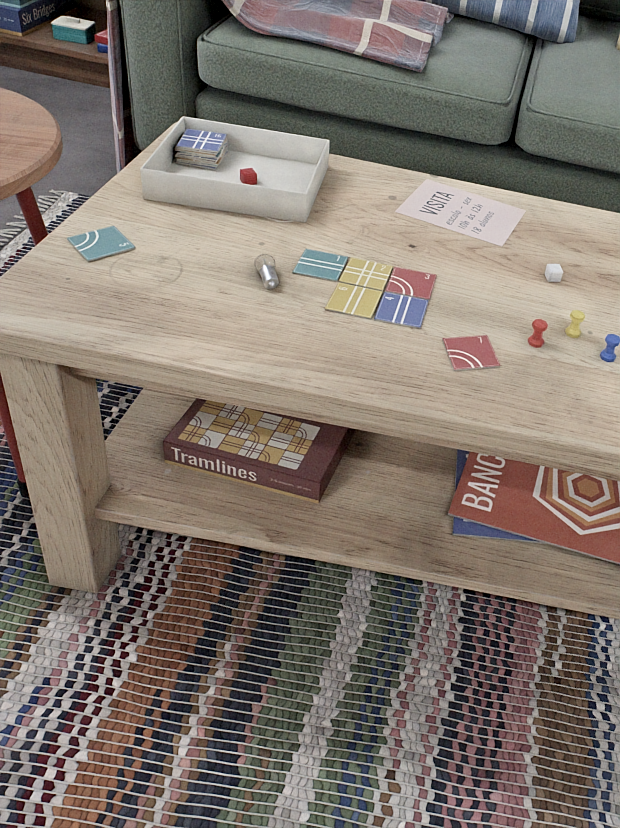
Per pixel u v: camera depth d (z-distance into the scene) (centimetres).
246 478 102.5
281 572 109.1
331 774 90.5
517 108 158.8
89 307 81.7
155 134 155.9
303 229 99.4
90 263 87.2
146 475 101.7
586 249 107.2
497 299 94.7
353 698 97.5
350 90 146.1
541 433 78.4
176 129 106.1
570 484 111.2
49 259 86.6
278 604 105.4
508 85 152.1
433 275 95.9
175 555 108.5
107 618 100.2
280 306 86.9
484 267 99.6
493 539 102.8
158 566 106.8
